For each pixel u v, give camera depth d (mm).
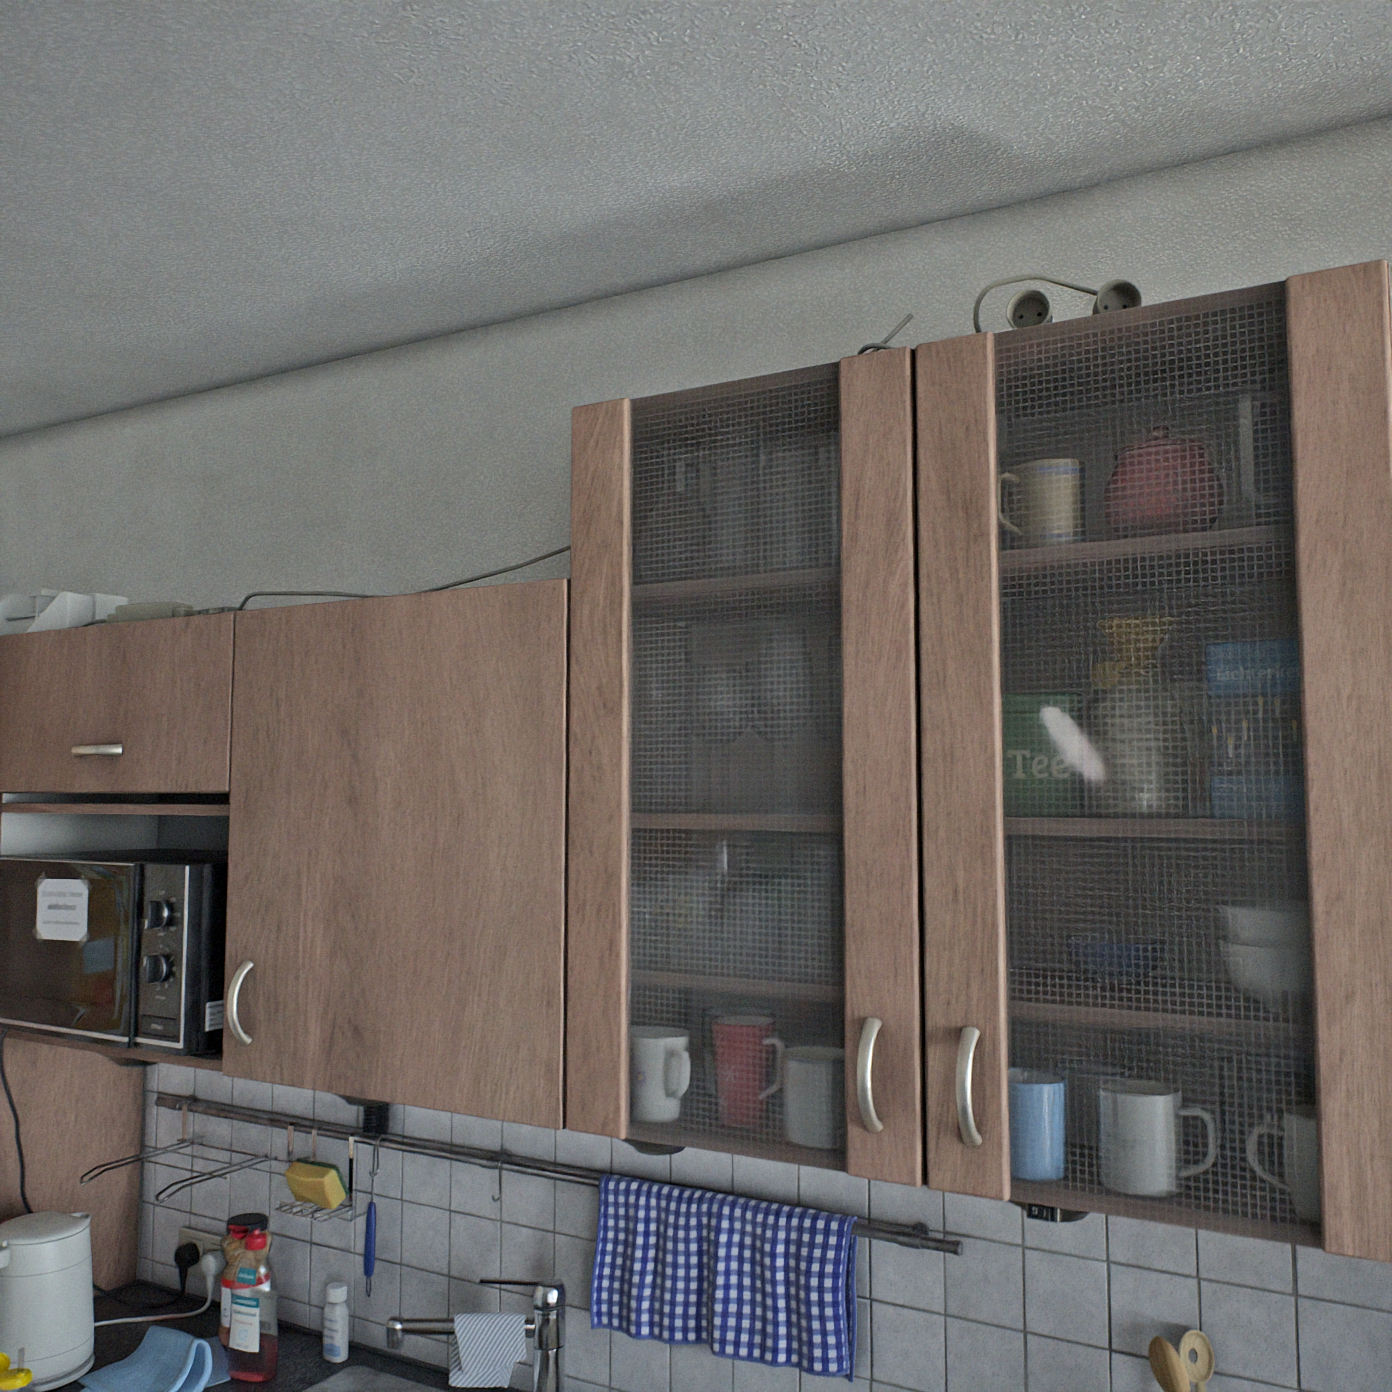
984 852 1289
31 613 2438
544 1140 1934
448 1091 1611
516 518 2054
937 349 1352
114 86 1398
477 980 1600
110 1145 2326
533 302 2012
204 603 2415
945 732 1319
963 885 1298
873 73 1372
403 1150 2014
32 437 2727
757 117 1461
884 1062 1327
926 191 1640
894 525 1363
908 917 1325
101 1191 2307
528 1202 1941
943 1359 1608
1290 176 1507
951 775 1312
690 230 1754
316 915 1747
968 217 1705
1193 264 1556
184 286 1949
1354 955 1119
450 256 1840
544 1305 1769
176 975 1831
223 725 1866
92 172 1592
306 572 2284
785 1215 1676
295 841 1776
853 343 1776
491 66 1359
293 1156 2192
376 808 1705
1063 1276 1543
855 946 1352
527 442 2053
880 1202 1664
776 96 1417
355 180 1612
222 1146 2280
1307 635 1155
